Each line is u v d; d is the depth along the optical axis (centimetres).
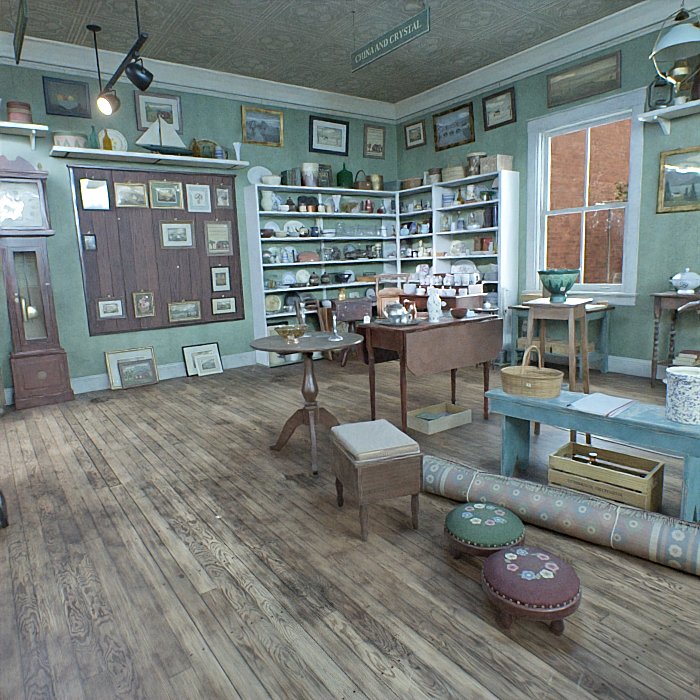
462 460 289.6
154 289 517.9
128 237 498.2
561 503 206.9
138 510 246.3
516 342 515.6
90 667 150.0
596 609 165.2
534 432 326.1
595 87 460.8
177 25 418.8
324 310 590.6
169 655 153.4
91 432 368.2
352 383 480.9
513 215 539.1
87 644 159.3
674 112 396.2
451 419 343.9
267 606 173.4
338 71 536.0
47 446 342.5
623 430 213.5
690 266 419.8
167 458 311.8
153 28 422.2
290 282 608.4
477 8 411.6
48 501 260.1
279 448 315.0
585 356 296.5
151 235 510.6
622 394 406.9
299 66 517.7
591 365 498.5
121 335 506.1
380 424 237.0
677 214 422.6
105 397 467.8
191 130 524.1
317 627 162.4
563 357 521.7
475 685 138.0
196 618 169.0
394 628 160.6
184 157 495.0
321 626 162.8
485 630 158.1
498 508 197.9
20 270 448.7
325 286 605.6
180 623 166.9
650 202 438.0
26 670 149.9
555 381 243.8
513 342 515.5
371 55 396.4
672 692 133.3
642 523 188.8
